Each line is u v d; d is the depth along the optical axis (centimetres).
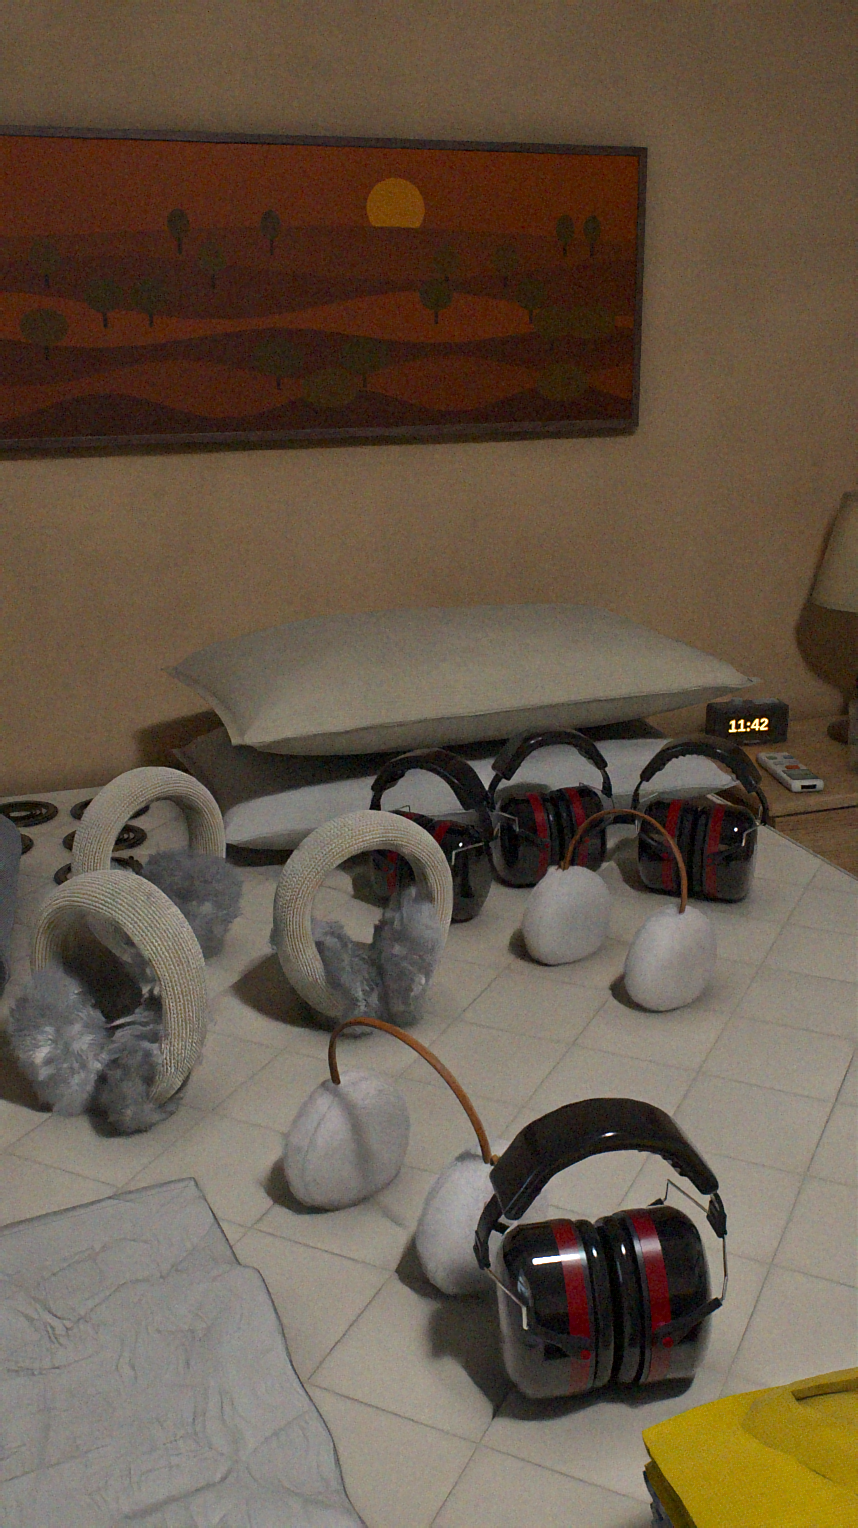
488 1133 112.1
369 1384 85.5
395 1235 99.6
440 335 201.5
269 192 188.3
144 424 191.3
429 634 173.8
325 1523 72.0
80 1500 76.6
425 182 194.7
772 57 209.1
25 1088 119.6
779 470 229.3
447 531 213.2
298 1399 83.9
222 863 145.9
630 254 207.6
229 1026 129.9
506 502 215.0
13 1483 77.8
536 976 139.3
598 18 199.0
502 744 176.4
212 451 198.1
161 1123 114.0
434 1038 127.3
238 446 199.1
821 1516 62.7
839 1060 122.7
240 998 135.3
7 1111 116.0
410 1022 130.2
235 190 186.8
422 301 199.3
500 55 195.9
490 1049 125.2
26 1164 108.6
